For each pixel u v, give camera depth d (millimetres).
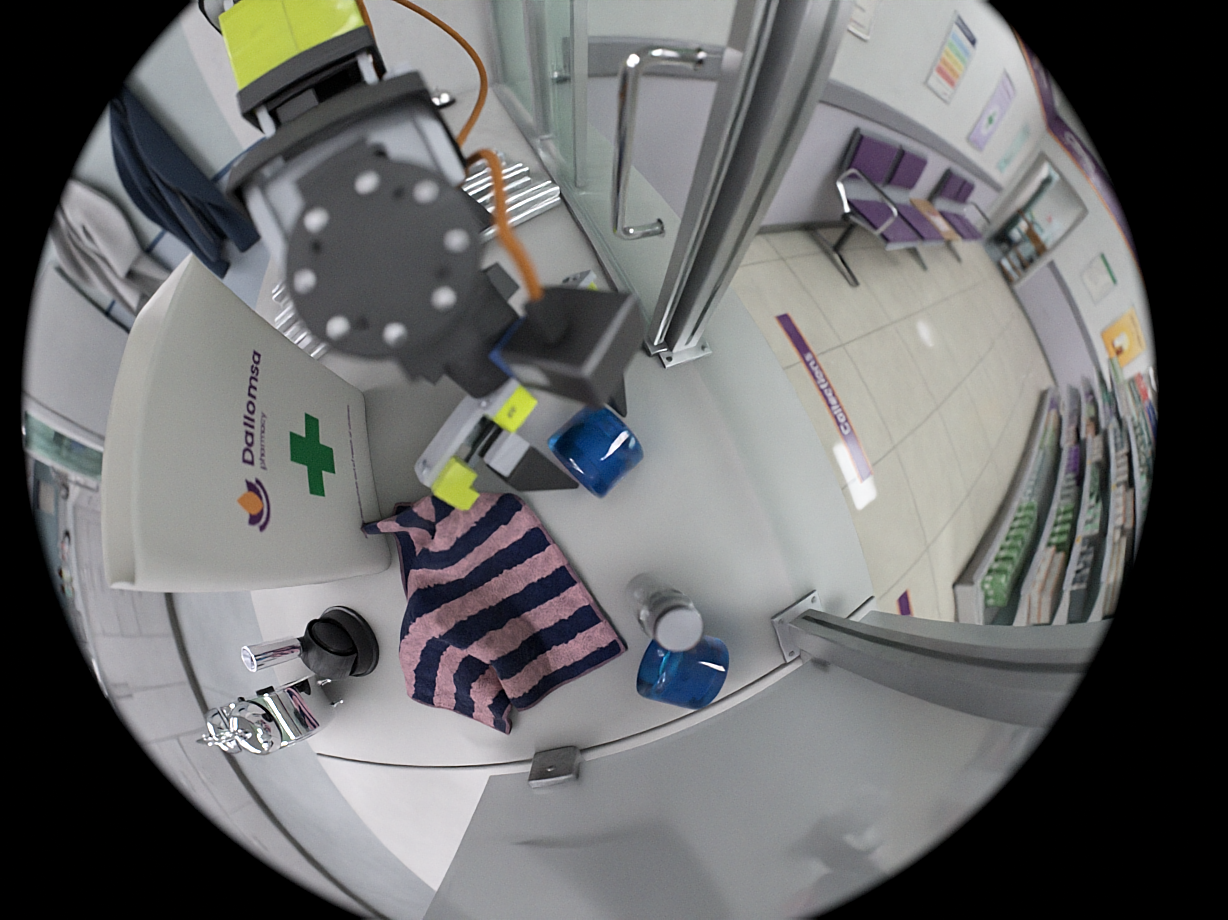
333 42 55
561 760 159
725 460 271
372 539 221
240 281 721
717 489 262
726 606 227
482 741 178
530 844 70
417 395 290
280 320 291
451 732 179
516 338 124
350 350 74
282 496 141
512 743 179
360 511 221
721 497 260
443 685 190
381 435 275
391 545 240
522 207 351
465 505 166
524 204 349
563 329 116
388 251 70
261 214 69
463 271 82
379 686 189
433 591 204
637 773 132
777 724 132
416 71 71
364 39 63
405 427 279
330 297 67
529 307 102
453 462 161
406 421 281
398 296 76
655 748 157
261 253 700
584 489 262
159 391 64
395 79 69
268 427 145
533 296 102
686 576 237
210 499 85
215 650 696
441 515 203
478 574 228
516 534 243
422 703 179
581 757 170
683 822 74
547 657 209
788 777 79
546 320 107
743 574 236
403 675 197
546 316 106
